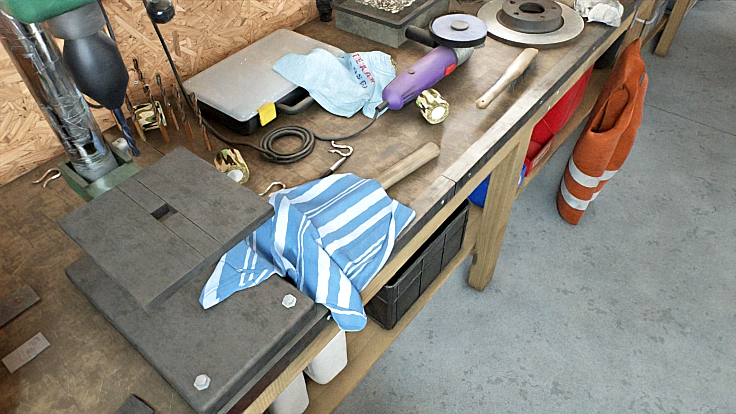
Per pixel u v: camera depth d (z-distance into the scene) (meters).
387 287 1.273
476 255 1.663
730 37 3.001
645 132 2.380
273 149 0.975
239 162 0.879
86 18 0.381
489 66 1.171
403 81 1.026
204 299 0.681
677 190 2.103
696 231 1.944
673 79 2.693
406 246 0.863
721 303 1.715
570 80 1.236
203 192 0.579
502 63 1.179
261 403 0.697
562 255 1.877
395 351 1.621
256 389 0.653
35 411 0.625
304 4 1.316
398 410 1.487
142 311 0.684
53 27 0.381
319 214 0.813
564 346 1.619
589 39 1.248
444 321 1.694
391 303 1.327
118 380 0.652
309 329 0.697
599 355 1.594
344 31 1.308
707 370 1.549
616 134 1.654
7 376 0.658
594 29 1.284
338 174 0.895
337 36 1.289
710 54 2.867
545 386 1.528
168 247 0.523
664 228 1.958
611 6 1.322
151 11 0.499
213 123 1.039
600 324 1.671
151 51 1.036
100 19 0.394
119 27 0.961
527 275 1.818
